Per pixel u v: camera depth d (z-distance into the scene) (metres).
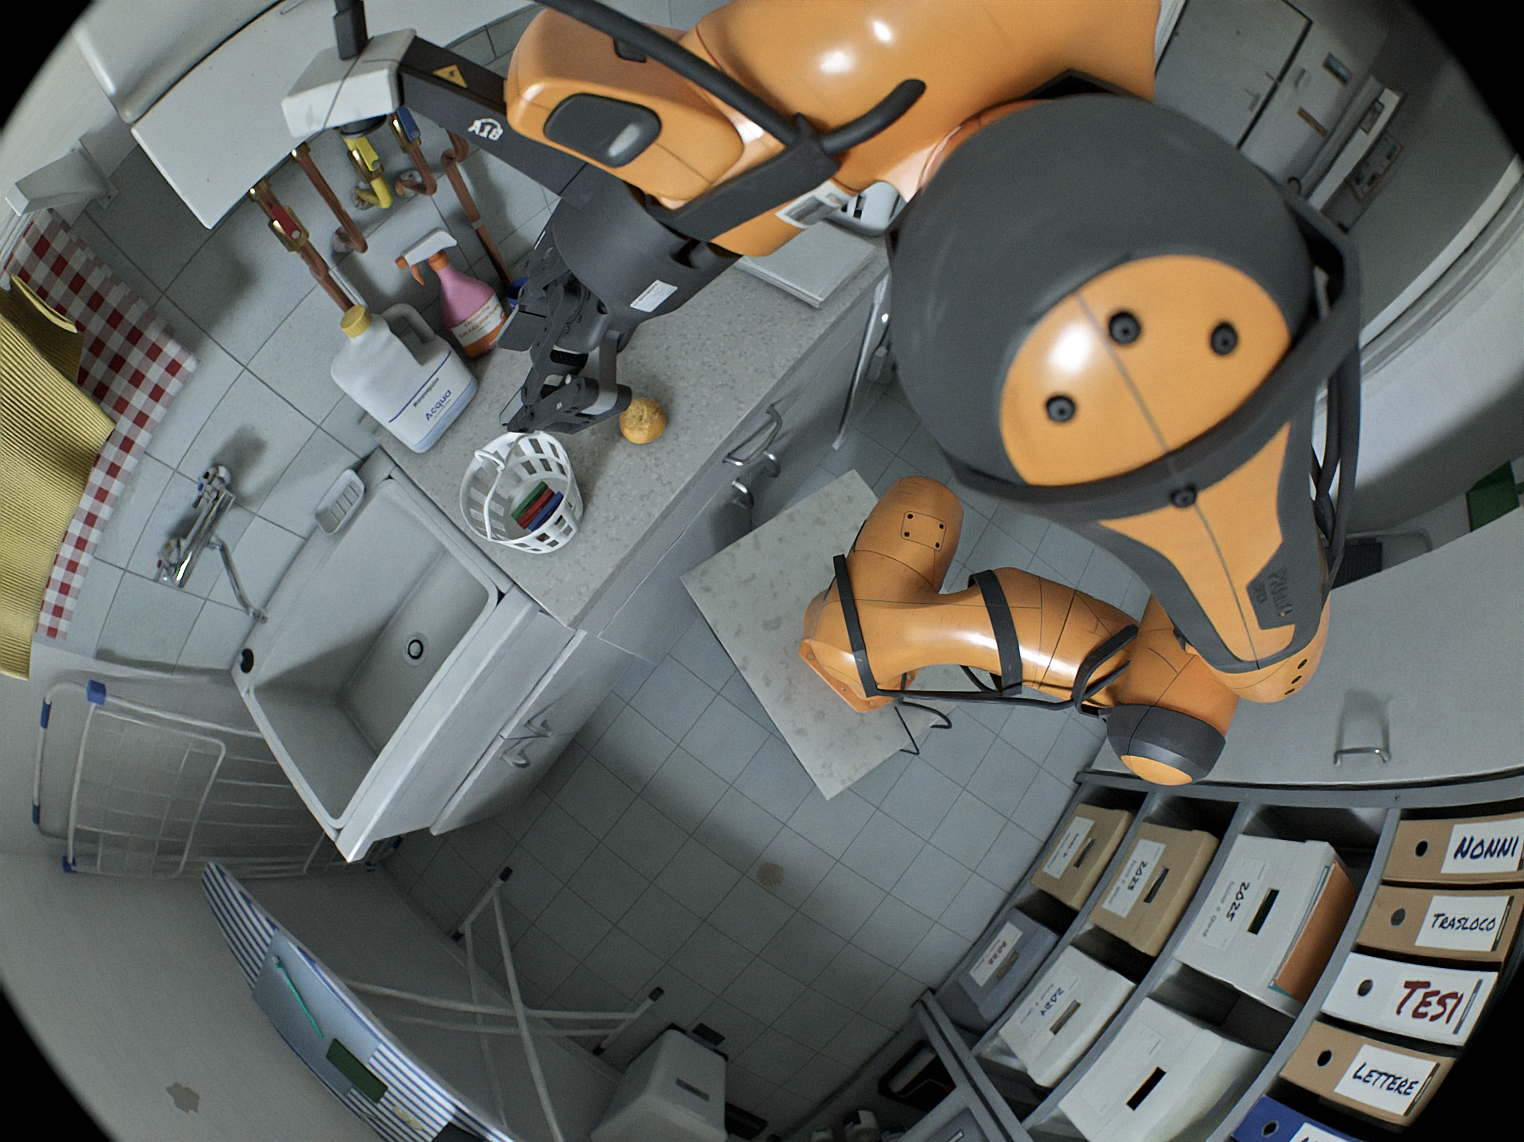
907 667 0.520
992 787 1.451
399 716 0.960
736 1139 1.063
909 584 0.516
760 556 0.934
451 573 1.050
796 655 0.884
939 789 1.456
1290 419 0.062
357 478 0.803
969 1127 0.672
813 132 0.113
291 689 0.813
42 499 0.158
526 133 0.106
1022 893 1.268
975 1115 0.661
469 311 0.744
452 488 0.768
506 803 1.224
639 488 0.762
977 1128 0.653
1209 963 0.527
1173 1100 0.338
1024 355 0.077
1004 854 1.386
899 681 0.859
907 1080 1.045
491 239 0.745
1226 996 0.564
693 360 0.826
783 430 1.104
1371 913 0.262
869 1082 1.088
